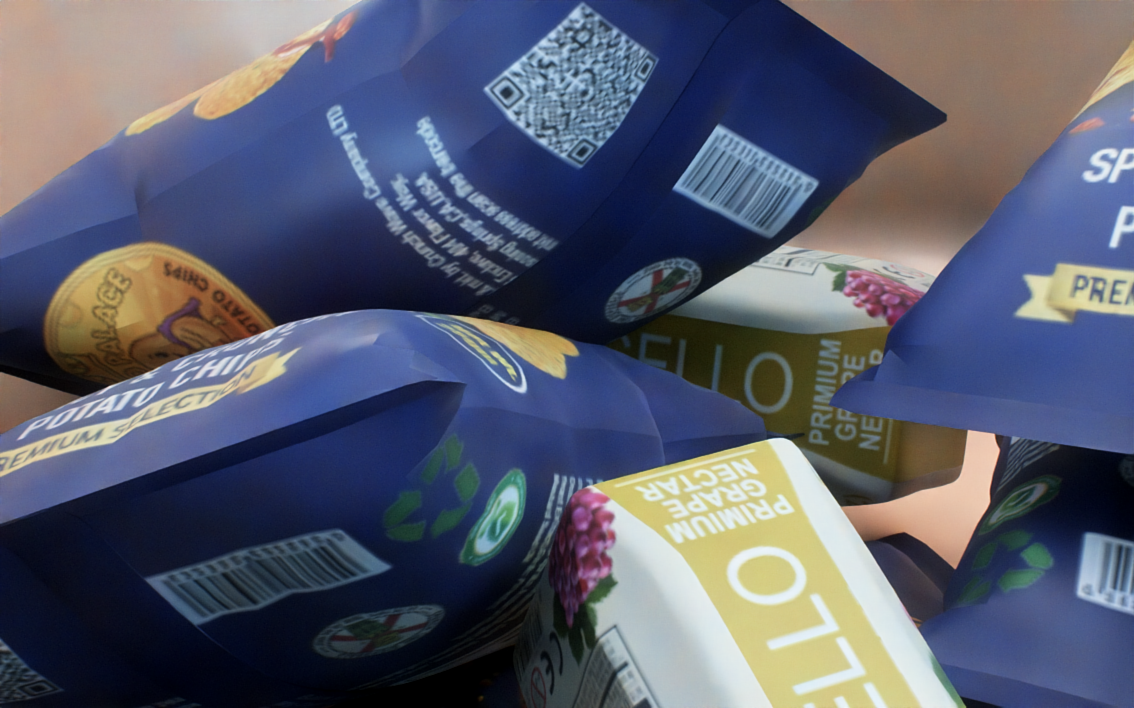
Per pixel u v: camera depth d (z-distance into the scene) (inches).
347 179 15.55
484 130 15.16
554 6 14.72
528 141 15.21
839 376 18.07
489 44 14.96
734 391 18.33
